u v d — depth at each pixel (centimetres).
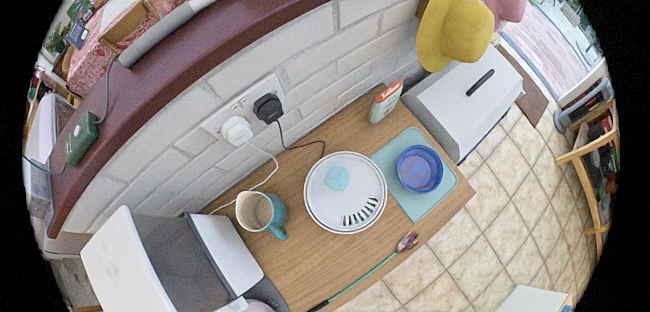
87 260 21.8
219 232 47.2
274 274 54.6
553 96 137.5
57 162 20.9
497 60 65.6
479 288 106.5
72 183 19.5
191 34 23.7
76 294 110.6
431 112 61.4
